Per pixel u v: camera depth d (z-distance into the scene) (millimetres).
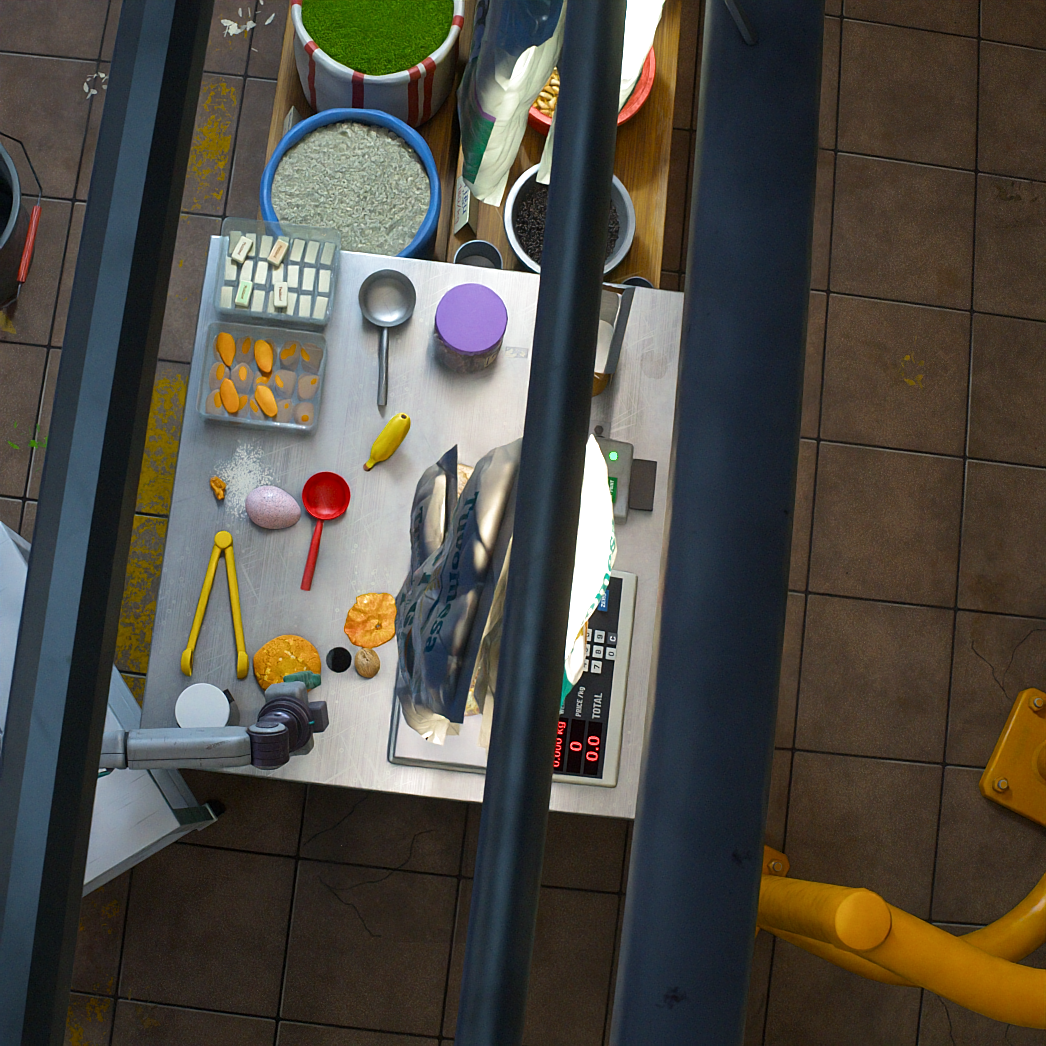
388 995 3211
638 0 937
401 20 3002
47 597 591
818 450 3441
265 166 3215
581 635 979
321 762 2472
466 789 2469
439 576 916
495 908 721
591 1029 3206
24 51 3570
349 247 2899
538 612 747
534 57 984
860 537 3406
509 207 2810
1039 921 2868
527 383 2589
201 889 3243
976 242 3535
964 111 3593
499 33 955
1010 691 3351
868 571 3393
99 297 612
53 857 575
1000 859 3284
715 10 756
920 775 3314
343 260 2620
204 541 2531
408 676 985
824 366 3475
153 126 625
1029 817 3273
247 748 2067
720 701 692
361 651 2479
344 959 3223
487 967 717
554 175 795
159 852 3255
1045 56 3625
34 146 3528
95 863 2593
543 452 761
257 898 3242
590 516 906
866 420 3454
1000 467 3441
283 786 3286
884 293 3508
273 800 3280
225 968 3214
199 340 2591
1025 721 3305
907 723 3334
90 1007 3192
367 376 2585
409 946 3231
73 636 588
